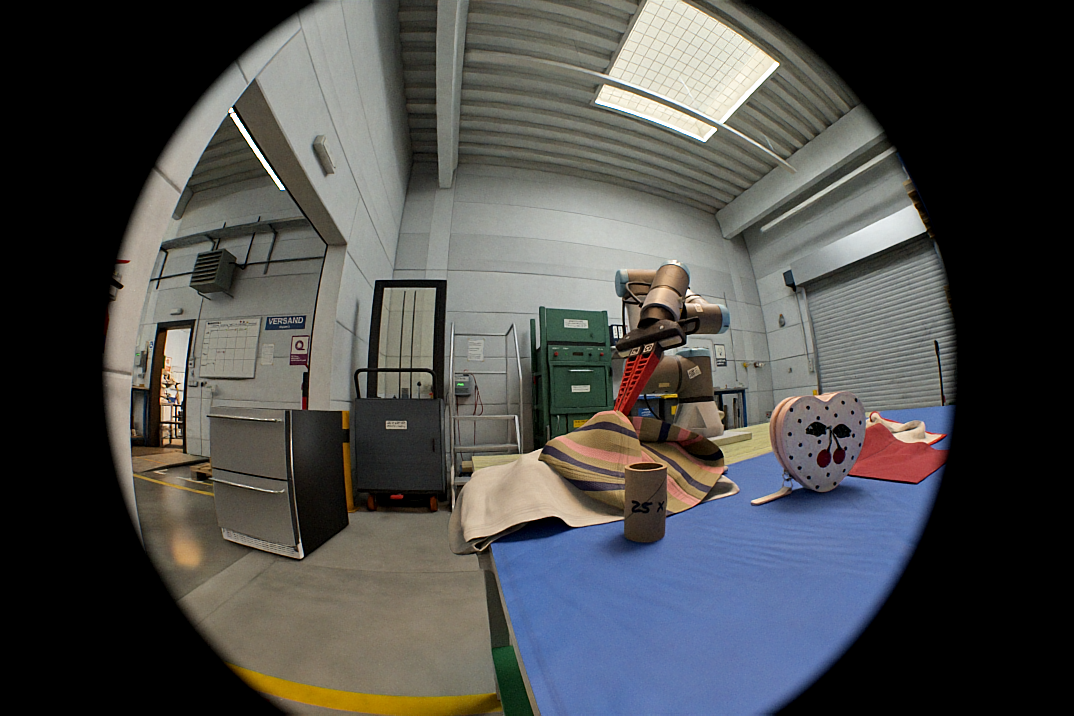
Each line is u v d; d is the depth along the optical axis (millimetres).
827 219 3496
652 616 101
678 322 383
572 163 4402
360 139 1922
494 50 2371
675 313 413
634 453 295
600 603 117
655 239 4886
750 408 4869
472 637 757
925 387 2028
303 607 737
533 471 269
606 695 61
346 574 1053
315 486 1332
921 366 2104
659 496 184
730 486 254
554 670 75
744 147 3528
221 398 2961
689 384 624
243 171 3242
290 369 3300
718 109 3075
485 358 3918
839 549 101
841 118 2136
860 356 3177
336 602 828
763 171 3955
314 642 578
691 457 302
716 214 5413
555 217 4482
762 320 5310
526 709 326
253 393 3114
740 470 328
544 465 282
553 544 192
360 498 2254
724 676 56
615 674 70
